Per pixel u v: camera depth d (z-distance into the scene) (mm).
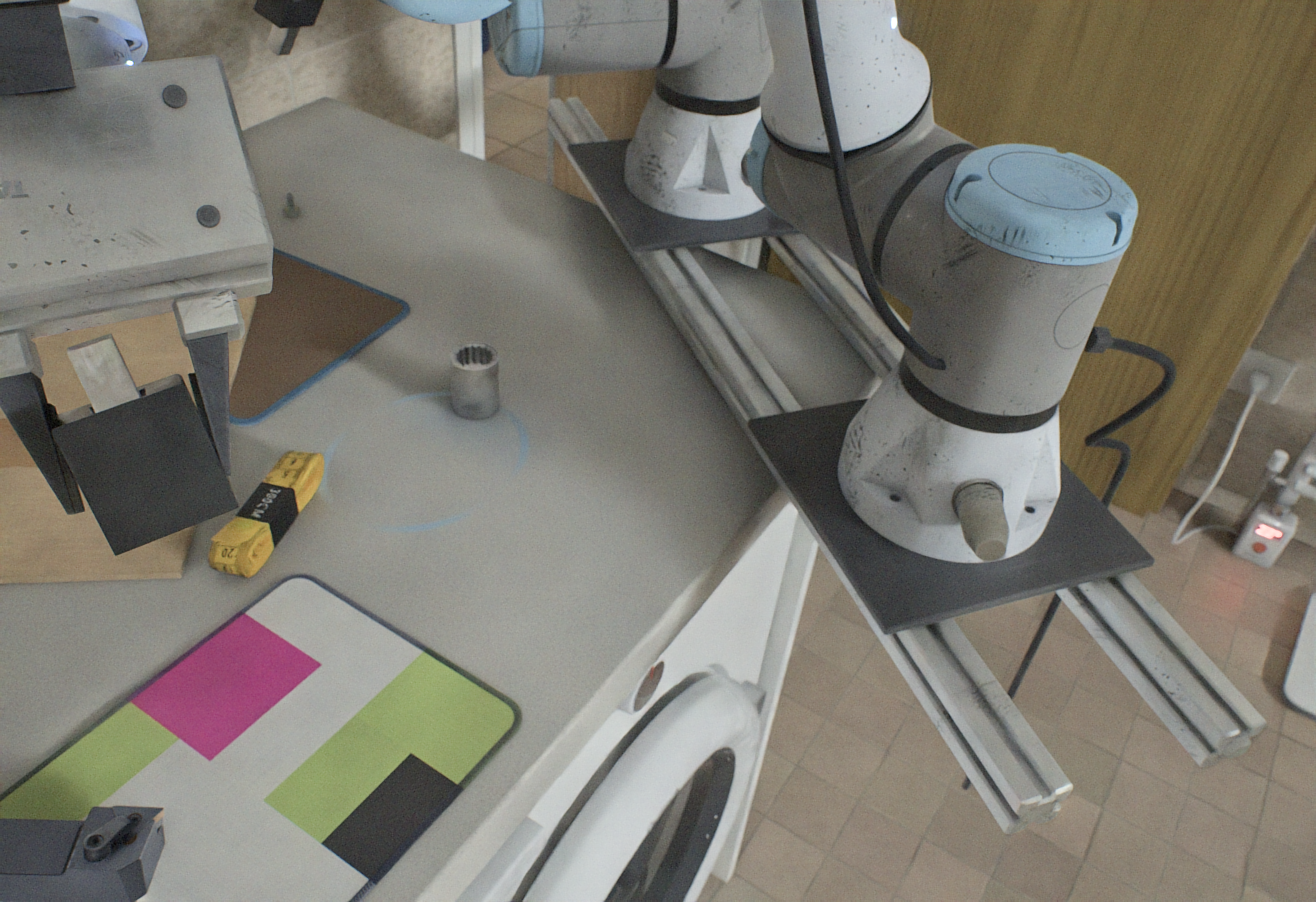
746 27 807
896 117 556
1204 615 1891
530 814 714
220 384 309
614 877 783
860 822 1532
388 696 558
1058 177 533
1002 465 587
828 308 856
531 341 802
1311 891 1512
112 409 286
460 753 536
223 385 310
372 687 561
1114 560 629
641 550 653
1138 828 1563
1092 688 1748
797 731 1637
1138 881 1501
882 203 570
